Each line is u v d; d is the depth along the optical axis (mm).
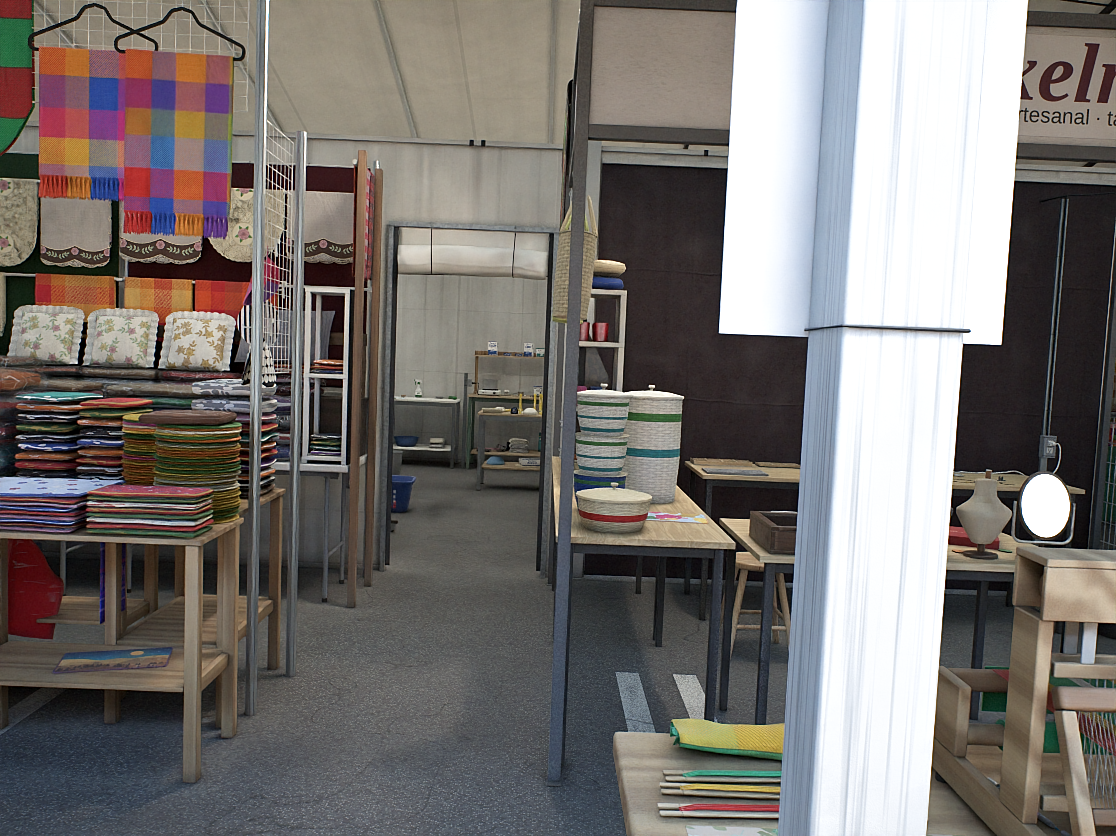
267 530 5447
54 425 3280
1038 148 2682
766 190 647
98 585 4858
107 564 3069
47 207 4957
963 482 4699
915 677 591
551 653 4046
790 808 648
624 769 1298
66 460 3346
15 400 3373
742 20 638
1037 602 1115
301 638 4111
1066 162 7884
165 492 2677
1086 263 5322
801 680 634
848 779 596
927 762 596
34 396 3257
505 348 11006
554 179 5304
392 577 5292
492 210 5317
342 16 6168
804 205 648
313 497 5433
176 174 3055
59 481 2904
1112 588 1049
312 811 2578
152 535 2690
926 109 564
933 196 568
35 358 4856
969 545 3095
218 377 4857
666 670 3885
